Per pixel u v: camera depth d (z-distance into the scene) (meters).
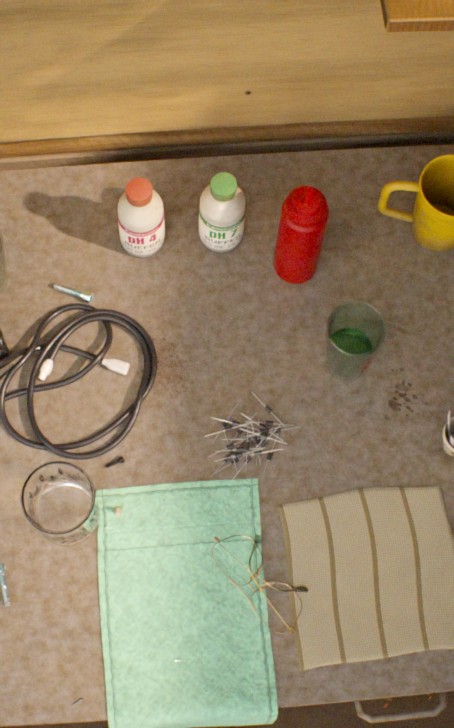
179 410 1.546
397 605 1.469
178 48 1.473
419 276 1.614
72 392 1.550
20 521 1.494
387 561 1.487
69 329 1.560
